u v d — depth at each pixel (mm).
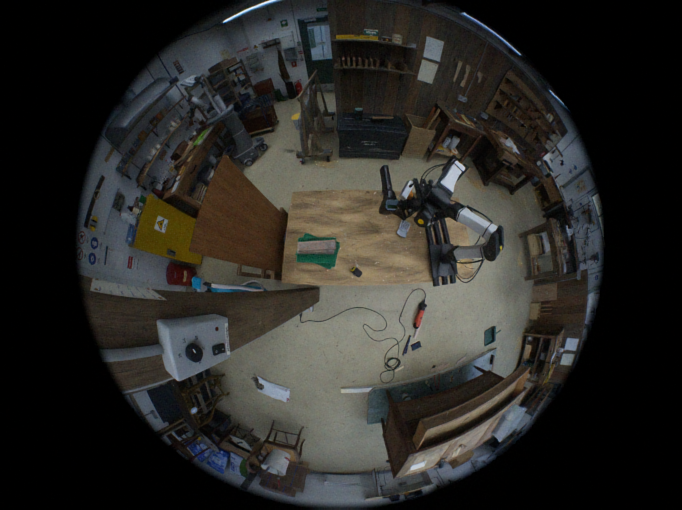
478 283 1382
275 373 1239
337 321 1394
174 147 1045
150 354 54
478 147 1627
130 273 589
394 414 687
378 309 1406
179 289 1401
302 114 1192
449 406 576
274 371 1246
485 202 1667
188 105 915
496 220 1581
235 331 282
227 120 1196
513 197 1686
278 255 1117
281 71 1901
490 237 384
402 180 1784
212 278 1558
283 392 1157
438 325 1307
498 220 1579
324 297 1463
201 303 201
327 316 1412
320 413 1070
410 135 1511
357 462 657
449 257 678
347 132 1476
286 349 1324
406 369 1200
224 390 1108
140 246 634
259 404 1084
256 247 836
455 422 351
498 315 1224
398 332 1328
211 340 167
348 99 1381
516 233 1500
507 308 1224
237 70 1425
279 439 864
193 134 1307
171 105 575
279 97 2540
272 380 1210
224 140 2090
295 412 1070
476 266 1439
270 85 2154
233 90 1361
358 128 1433
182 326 119
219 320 200
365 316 1395
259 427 928
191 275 1472
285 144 2085
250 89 2187
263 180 1897
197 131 1291
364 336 1340
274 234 1057
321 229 904
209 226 483
